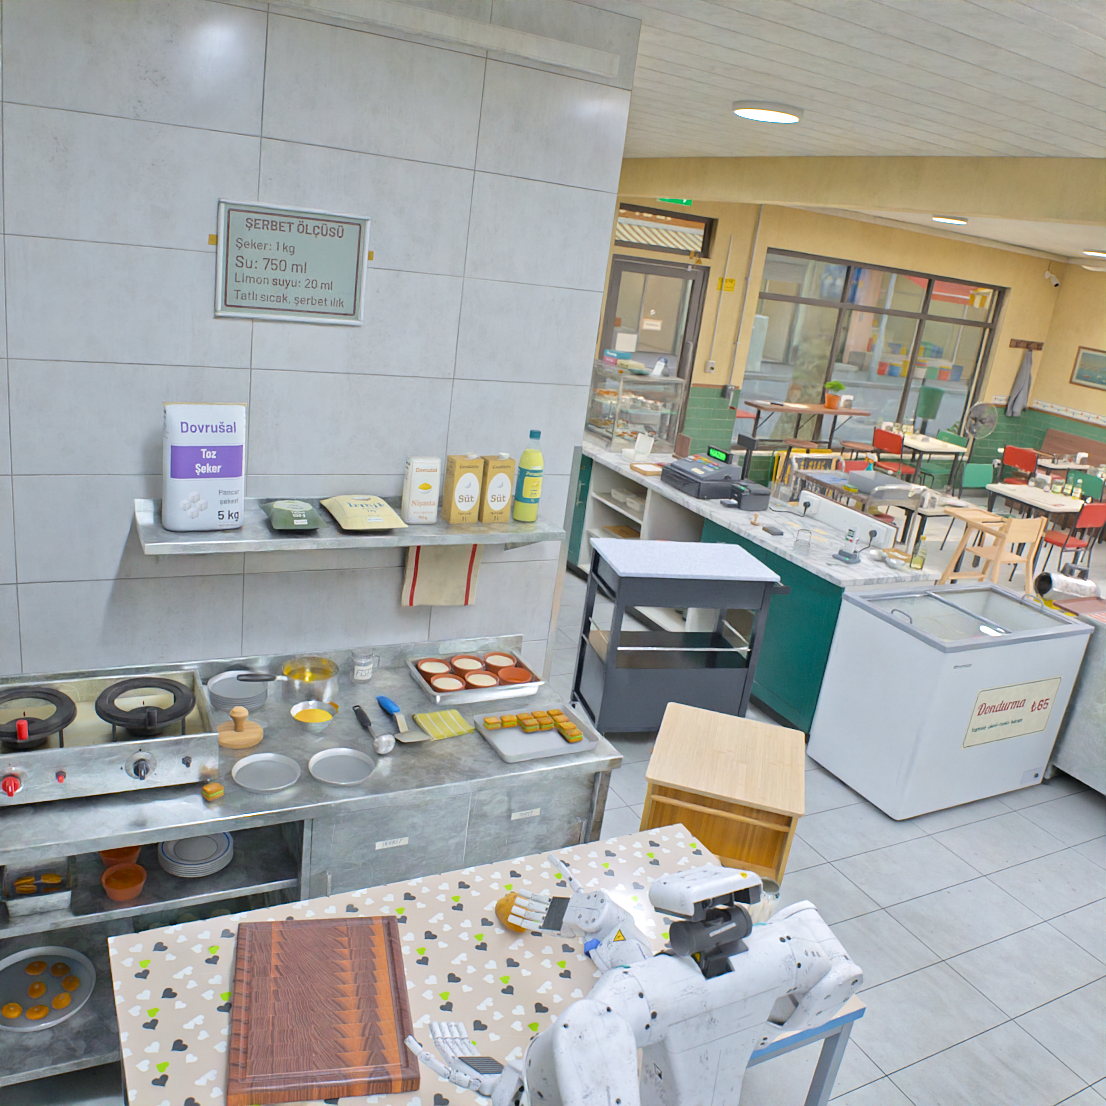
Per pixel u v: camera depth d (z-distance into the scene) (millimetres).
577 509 6619
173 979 1816
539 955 2022
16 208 2207
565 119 2757
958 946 3421
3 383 2320
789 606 4769
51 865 2320
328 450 2769
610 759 2719
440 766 2560
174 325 2461
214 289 2477
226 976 1844
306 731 2635
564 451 3137
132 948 1876
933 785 4160
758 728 2993
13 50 2096
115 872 2337
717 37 2848
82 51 2160
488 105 2642
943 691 3953
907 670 4044
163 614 2704
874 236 9328
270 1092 1572
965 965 3324
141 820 2162
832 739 4451
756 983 1278
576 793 2779
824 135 4517
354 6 2359
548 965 1997
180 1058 1645
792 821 2571
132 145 2276
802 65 3061
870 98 3436
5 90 2116
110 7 2155
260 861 2518
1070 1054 2958
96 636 2636
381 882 2532
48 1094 2371
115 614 2641
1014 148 4012
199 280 2452
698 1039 1241
